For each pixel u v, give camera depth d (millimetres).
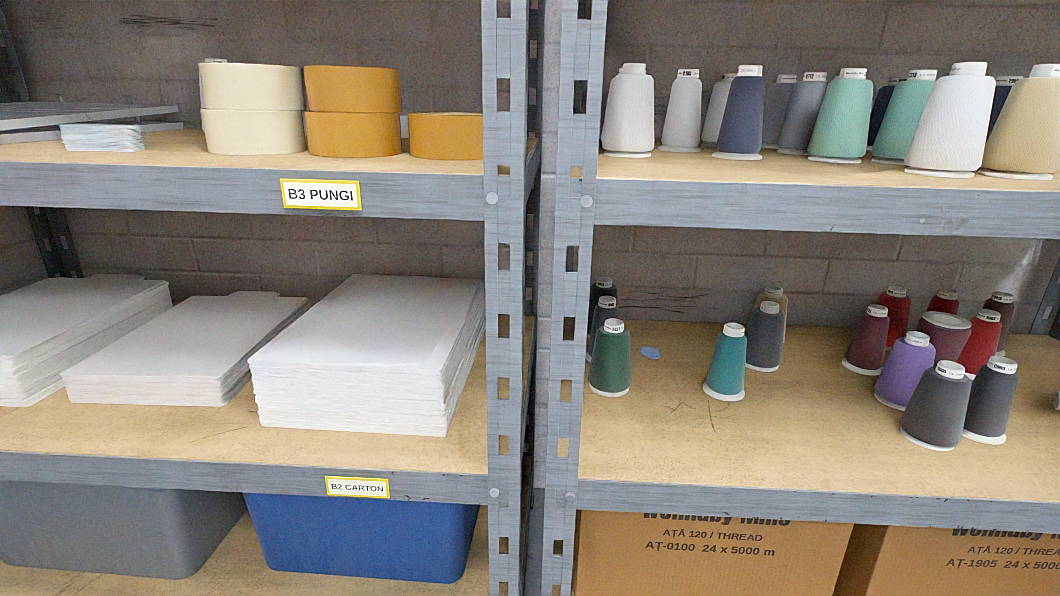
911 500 609
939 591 806
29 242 1058
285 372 673
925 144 552
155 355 785
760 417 750
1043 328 1044
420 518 825
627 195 498
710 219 503
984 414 699
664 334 1007
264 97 593
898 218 495
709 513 629
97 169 513
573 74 460
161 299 974
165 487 653
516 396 580
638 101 646
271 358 674
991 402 692
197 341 831
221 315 929
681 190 494
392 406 679
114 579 881
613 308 865
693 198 497
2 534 865
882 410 774
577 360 560
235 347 815
